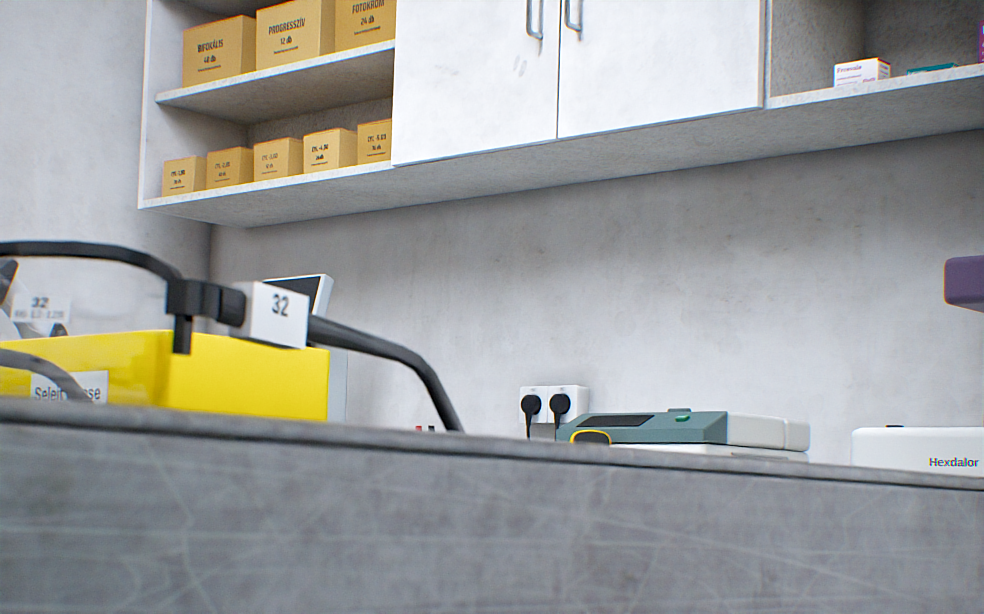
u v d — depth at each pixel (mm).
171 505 253
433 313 3482
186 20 3782
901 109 2565
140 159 3700
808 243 2882
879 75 2565
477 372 3386
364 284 3629
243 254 3916
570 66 2849
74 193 3717
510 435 3314
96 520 243
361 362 3619
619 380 3140
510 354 3329
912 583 427
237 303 408
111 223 3789
